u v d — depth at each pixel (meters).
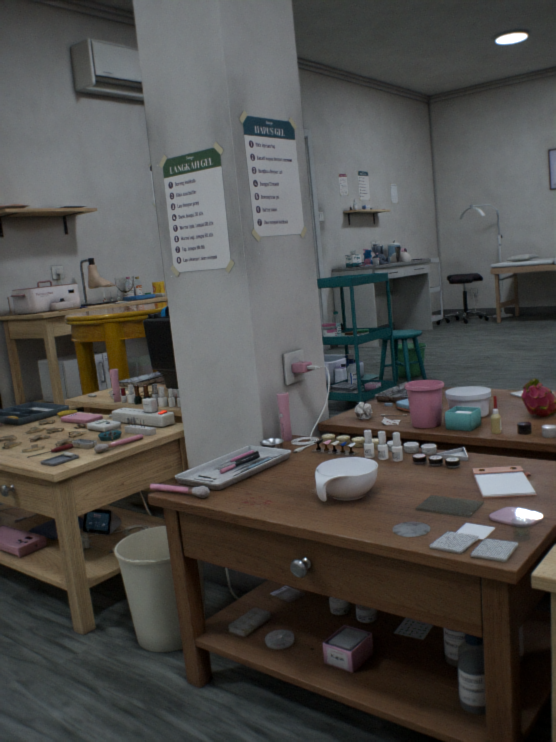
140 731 1.344
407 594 1.082
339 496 1.260
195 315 1.814
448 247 8.514
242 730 1.321
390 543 1.064
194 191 1.730
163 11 1.684
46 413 2.336
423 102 8.216
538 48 6.521
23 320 3.895
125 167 4.739
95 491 1.768
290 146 1.798
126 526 2.131
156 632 1.615
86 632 1.746
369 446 1.514
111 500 1.809
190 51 1.654
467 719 1.114
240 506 1.296
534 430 1.605
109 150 4.628
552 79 7.369
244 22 1.645
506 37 5.966
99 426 2.034
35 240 4.210
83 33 4.428
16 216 4.087
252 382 1.730
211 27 1.599
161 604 1.596
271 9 1.724
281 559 1.243
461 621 1.029
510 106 7.710
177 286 1.836
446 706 1.153
